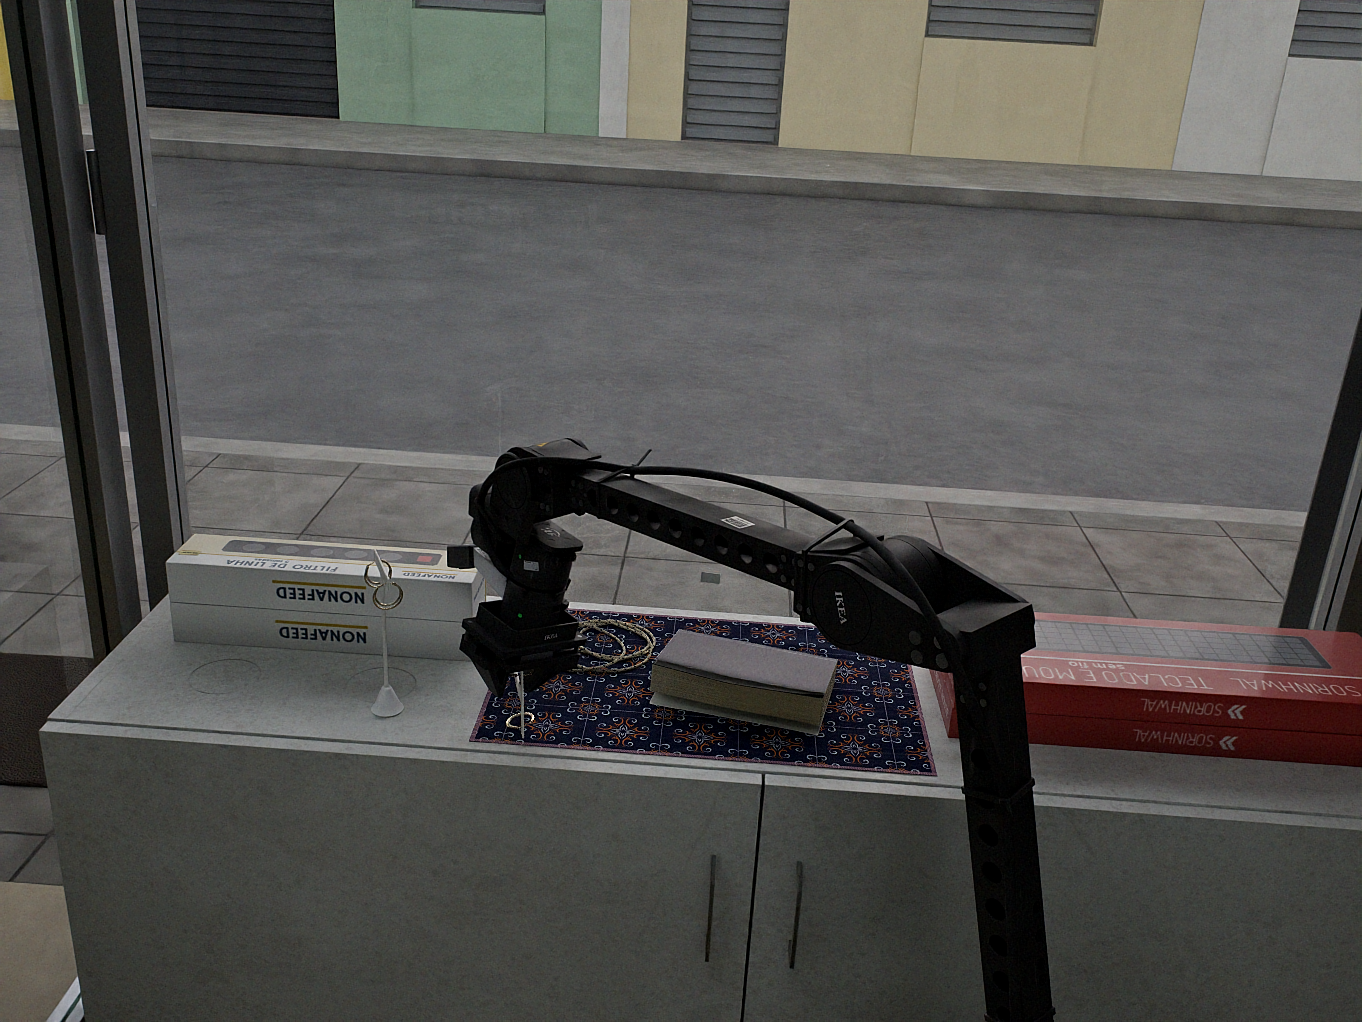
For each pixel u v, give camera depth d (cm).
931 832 120.6
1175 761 126.7
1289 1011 126.3
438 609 135.4
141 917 129.7
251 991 132.6
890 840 121.2
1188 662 131.0
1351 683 128.7
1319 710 125.4
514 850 124.0
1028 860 85.3
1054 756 126.4
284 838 125.0
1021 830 84.6
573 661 125.1
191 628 137.8
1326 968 124.1
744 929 126.2
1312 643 136.5
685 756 122.8
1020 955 85.2
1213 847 119.6
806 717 127.2
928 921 124.6
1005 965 86.2
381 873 126.0
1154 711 126.1
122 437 367.3
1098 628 137.2
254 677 132.4
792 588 93.9
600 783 120.6
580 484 111.0
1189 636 136.5
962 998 127.9
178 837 125.6
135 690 128.9
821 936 126.0
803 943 126.4
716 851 122.8
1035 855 85.8
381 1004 132.4
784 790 119.8
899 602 82.7
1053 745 128.3
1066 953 125.1
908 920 124.7
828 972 127.6
